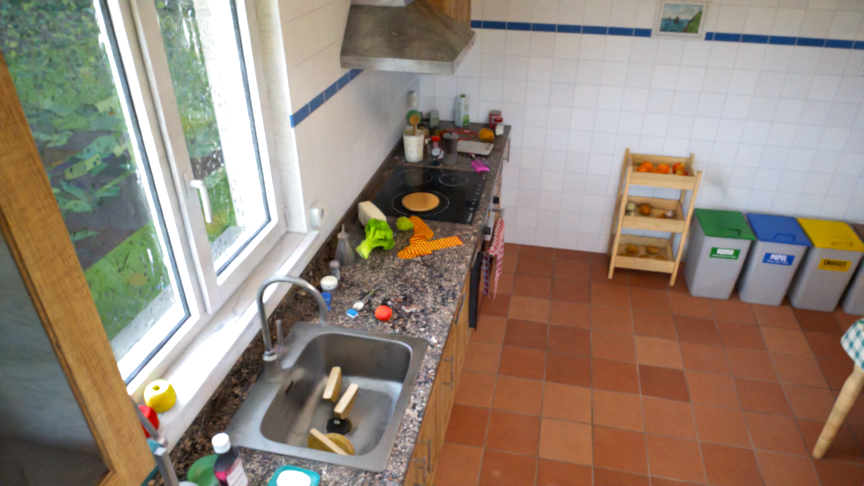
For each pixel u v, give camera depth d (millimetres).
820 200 3716
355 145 2755
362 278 2345
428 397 1801
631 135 3752
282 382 1843
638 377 3149
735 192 3804
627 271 4026
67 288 736
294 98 2063
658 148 3760
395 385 2081
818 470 2637
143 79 1423
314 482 1523
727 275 3650
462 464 2666
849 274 3477
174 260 1676
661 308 3671
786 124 3524
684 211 3942
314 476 1535
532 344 3375
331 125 2432
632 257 3833
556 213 4143
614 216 4012
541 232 4245
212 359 1687
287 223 2256
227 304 1911
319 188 2382
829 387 3085
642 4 3351
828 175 3626
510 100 3796
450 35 2562
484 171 3240
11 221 646
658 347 3357
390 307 2184
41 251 690
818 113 3455
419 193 2958
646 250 4000
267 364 1812
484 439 2788
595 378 3141
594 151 3856
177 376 1627
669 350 3335
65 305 735
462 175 3178
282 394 1839
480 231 2730
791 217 3701
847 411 2511
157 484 1485
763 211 3830
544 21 3507
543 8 3470
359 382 2102
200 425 1657
